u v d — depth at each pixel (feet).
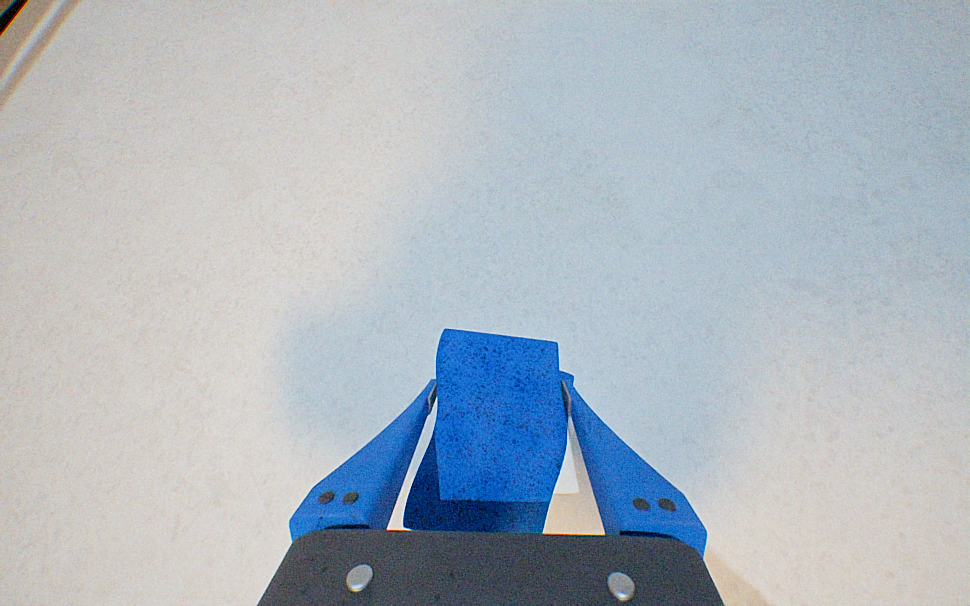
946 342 0.720
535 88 1.051
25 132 1.218
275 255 0.951
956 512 0.630
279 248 0.957
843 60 0.972
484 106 1.048
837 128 0.905
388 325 0.854
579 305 0.822
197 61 1.249
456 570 0.272
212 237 0.992
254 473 0.773
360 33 1.210
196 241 0.993
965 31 0.963
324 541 0.299
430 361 0.814
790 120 0.927
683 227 0.859
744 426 0.707
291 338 0.868
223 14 1.323
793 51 0.999
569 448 0.726
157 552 0.741
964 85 0.909
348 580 0.263
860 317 0.752
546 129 0.997
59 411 0.867
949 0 1.002
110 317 0.940
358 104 1.102
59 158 1.159
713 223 0.855
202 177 1.069
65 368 0.904
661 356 0.767
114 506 0.780
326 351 0.848
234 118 1.137
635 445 0.716
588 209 0.901
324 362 0.839
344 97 1.118
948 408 0.682
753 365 0.742
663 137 0.949
